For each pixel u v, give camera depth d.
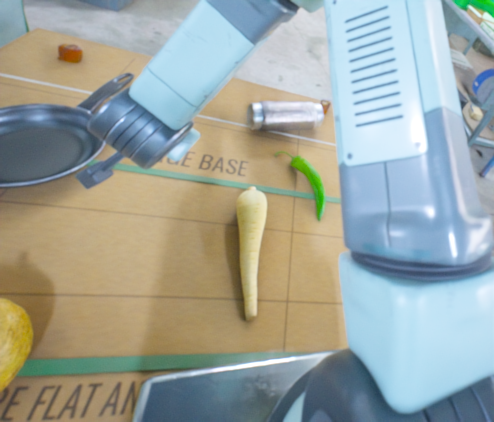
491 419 0.166
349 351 0.193
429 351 0.153
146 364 0.449
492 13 3.234
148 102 0.327
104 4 2.361
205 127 0.821
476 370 0.171
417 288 0.158
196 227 0.619
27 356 0.393
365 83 0.204
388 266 0.175
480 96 3.064
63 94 0.735
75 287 0.485
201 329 0.502
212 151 0.772
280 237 0.670
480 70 4.773
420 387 0.152
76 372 0.420
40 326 0.441
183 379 0.278
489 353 0.175
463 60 3.917
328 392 0.177
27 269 0.481
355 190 0.195
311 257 0.663
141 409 0.257
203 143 0.780
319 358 0.326
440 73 0.201
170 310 0.505
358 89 0.205
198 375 0.283
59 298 0.469
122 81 0.832
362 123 0.199
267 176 0.779
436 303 0.159
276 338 0.531
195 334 0.495
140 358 0.451
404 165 0.184
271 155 0.836
